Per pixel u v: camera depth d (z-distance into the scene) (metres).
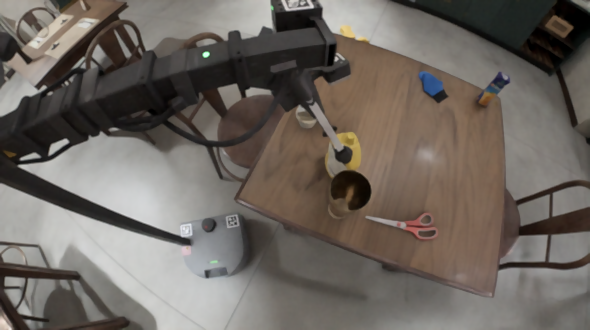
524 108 1.757
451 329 1.045
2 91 1.987
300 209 0.618
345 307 1.136
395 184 0.647
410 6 2.364
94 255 1.210
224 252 1.115
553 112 1.760
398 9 2.351
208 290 1.168
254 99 1.145
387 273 1.209
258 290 1.177
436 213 0.608
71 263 1.171
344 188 0.570
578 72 1.694
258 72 0.230
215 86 0.228
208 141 0.244
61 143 1.584
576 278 1.075
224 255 1.108
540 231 0.726
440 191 0.636
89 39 1.135
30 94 1.899
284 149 0.694
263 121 0.255
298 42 0.217
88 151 1.545
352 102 0.771
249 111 1.117
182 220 1.337
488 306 1.080
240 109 1.121
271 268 1.230
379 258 0.561
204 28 2.159
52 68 0.943
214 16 2.257
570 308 0.990
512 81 1.913
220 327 1.082
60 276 0.983
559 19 1.541
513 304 1.065
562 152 1.550
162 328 1.057
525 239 1.242
